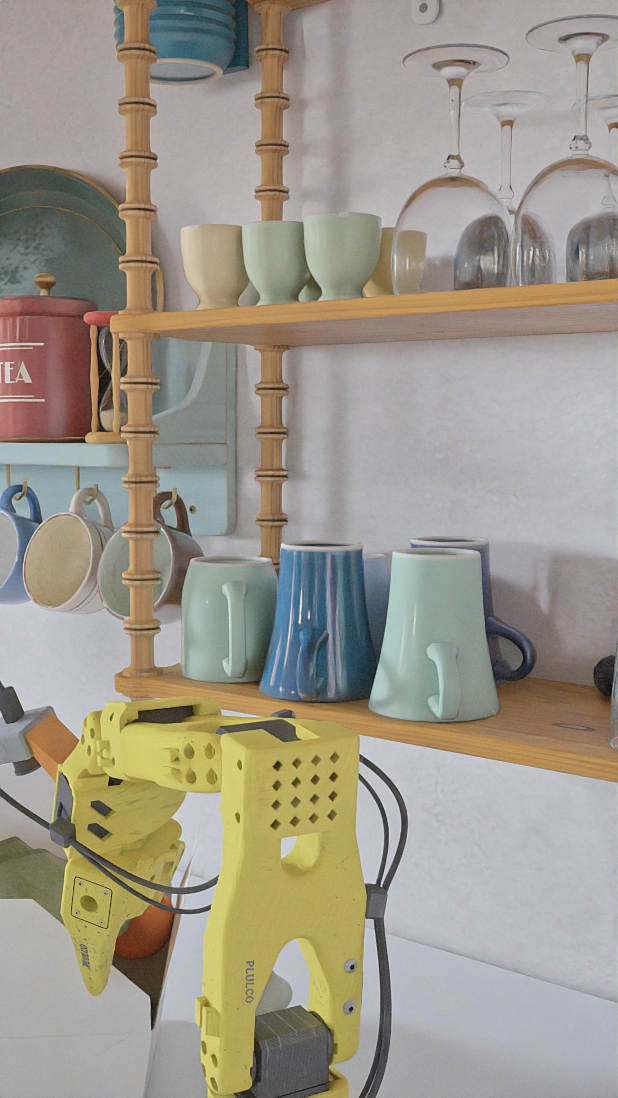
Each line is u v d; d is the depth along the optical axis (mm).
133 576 884
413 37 921
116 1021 689
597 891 885
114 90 1115
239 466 1058
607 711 789
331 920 482
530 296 679
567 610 881
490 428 908
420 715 757
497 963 939
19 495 1106
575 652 880
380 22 938
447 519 936
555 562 884
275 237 803
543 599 892
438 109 913
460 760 946
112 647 1170
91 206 1124
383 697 776
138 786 617
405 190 936
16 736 654
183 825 1132
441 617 761
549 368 875
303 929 476
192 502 1075
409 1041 814
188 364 1065
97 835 619
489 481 911
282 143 974
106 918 620
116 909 617
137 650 895
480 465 915
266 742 463
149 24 944
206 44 954
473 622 770
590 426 859
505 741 712
